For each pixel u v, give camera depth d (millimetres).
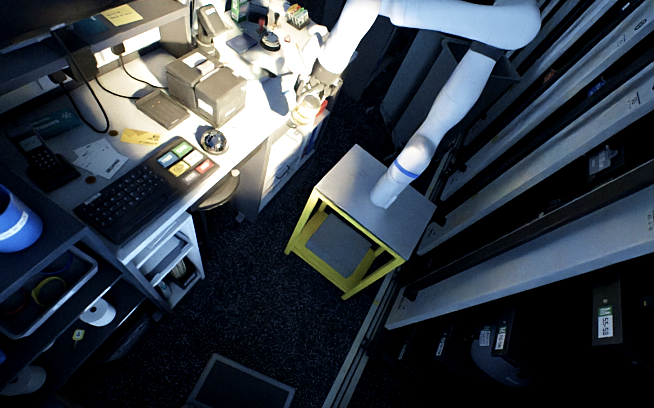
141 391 1230
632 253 629
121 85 922
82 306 711
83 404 1151
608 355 992
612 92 945
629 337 626
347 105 2474
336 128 2310
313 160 2092
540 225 835
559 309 1014
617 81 921
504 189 1332
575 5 2226
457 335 1187
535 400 1167
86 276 704
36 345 650
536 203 1386
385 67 2887
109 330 919
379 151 2349
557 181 1264
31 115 788
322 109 1639
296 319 1570
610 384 939
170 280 1372
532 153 1299
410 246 1129
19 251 494
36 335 657
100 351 1230
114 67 937
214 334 1415
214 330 1423
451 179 2234
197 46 1048
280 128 1157
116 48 856
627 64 1282
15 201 451
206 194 956
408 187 1265
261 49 1210
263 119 1046
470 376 1125
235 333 1446
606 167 937
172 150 851
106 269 763
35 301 681
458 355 1149
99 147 807
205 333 1404
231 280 1552
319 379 1474
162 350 1319
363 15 620
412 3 601
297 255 1734
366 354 1563
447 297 1193
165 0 853
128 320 1324
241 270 1592
